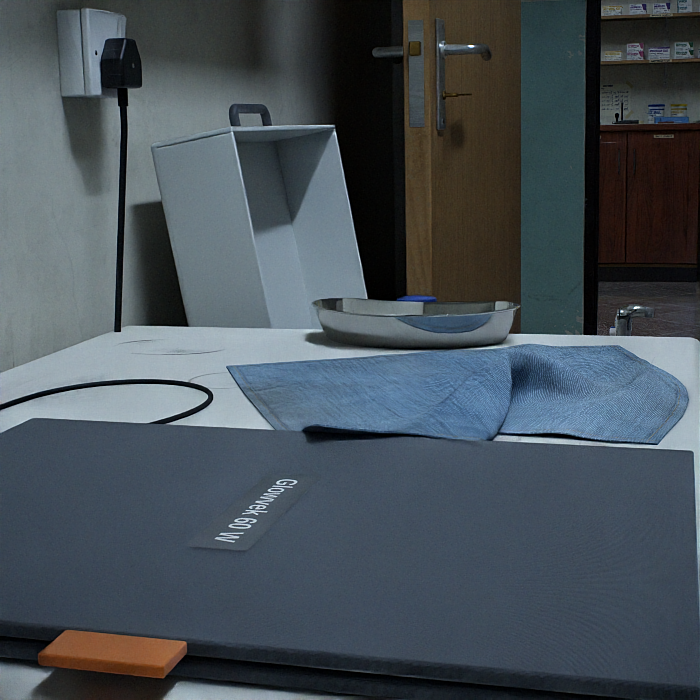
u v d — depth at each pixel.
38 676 0.472
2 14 1.119
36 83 1.181
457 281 2.001
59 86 1.225
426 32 1.767
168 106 1.488
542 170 4.021
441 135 1.858
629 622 0.471
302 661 0.451
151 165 1.445
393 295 2.699
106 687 0.462
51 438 0.760
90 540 0.573
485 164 2.205
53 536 0.579
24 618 0.483
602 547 0.553
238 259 1.351
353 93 2.330
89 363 1.108
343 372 1.035
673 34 7.384
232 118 1.475
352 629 0.468
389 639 0.459
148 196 1.439
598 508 0.608
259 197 1.646
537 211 4.048
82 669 0.450
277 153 1.746
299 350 1.150
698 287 6.889
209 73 1.615
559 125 3.983
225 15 1.667
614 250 7.128
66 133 1.242
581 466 0.682
